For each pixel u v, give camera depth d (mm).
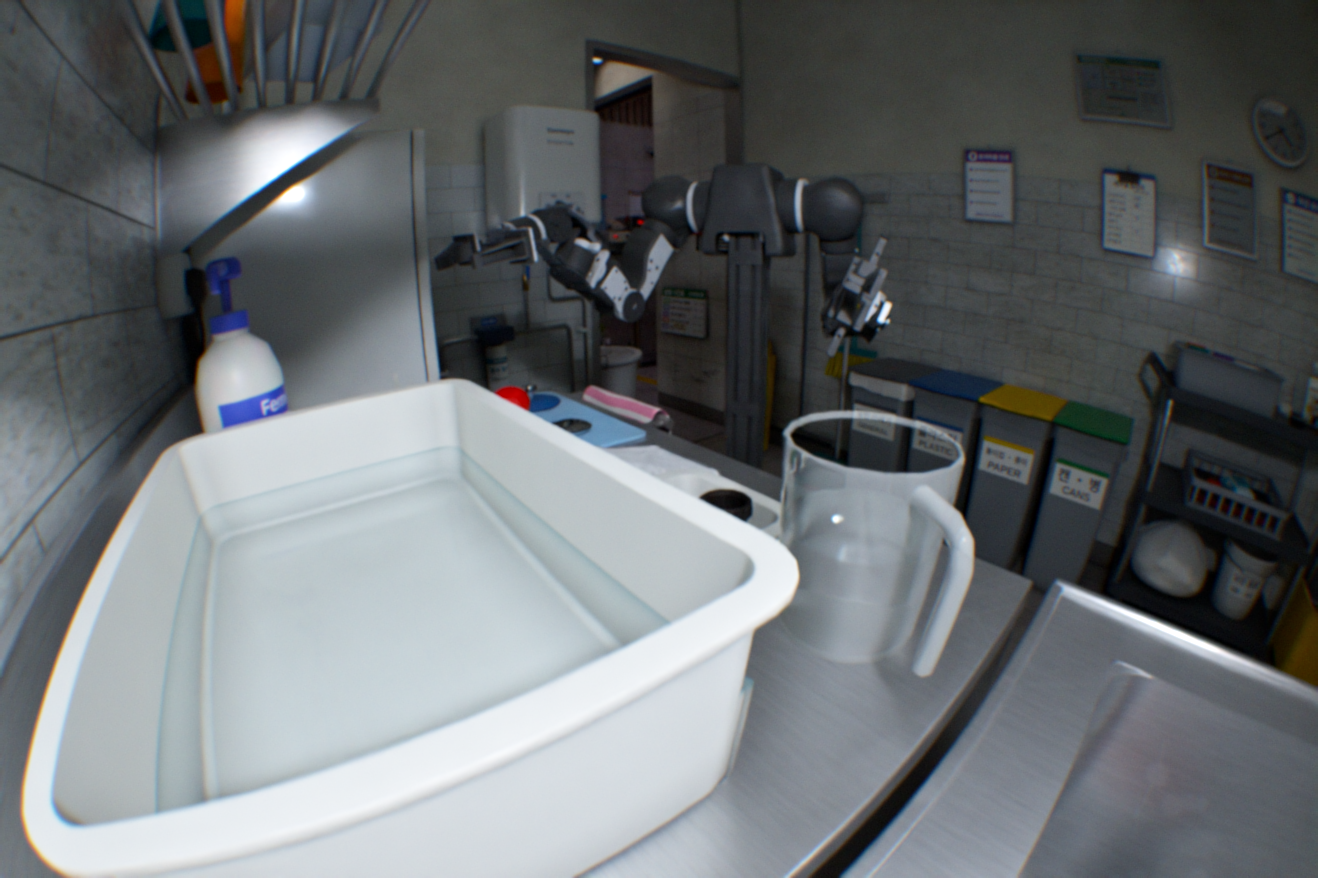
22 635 95
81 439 223
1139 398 1421
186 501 295
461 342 2012
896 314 2248
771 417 3036
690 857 183
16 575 114
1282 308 829
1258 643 786
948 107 1726
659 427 848
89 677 99
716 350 3273
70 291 209
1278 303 840
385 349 781
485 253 608
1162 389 1333
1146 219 1208
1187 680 206
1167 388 1055
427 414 449
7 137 85
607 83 3451
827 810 200
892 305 2252
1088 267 1480
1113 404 1518
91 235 240
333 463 403
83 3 108
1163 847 185
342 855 97
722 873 174
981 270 1859
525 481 346
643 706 153
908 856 168
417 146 711
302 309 678
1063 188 1463
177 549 247
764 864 177
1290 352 832
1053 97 1348
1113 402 1517
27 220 133
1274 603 935
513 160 1710
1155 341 1322
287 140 515
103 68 187
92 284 250
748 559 188
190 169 440
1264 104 602
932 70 1711
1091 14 1047
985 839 165
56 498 174
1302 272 711
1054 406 1543
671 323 3505
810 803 205
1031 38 1304
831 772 221
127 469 275
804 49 2162
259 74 377
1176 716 203
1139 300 1340
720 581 204
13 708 69
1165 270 1219
